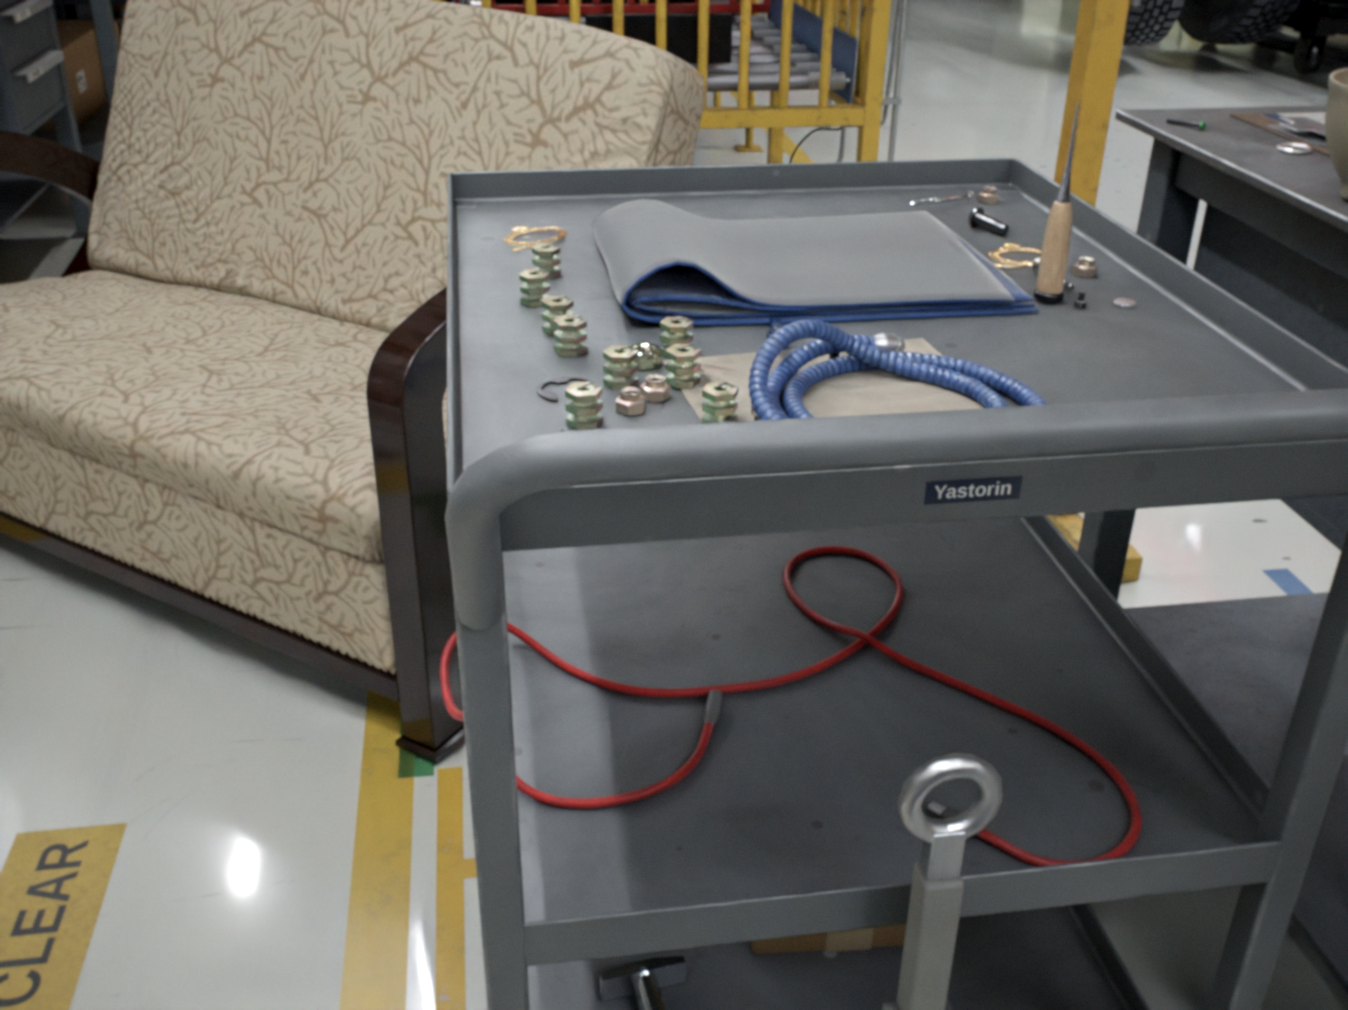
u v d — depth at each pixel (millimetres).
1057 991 1300
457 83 2239
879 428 649
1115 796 1055
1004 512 788
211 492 1880
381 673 1850
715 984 1301
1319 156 1365
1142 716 1148
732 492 752
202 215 2527
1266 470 804
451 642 1185
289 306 2440
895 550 1397
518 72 2183
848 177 1403
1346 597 875
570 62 2140
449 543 689
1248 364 986
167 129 2571
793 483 755
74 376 2068
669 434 636
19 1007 1478
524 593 1311
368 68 2332
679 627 1262
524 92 2177
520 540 745
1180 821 1031
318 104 2385
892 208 1350
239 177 2476
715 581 1337
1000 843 993
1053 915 1388
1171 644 1795
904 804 840
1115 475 788
